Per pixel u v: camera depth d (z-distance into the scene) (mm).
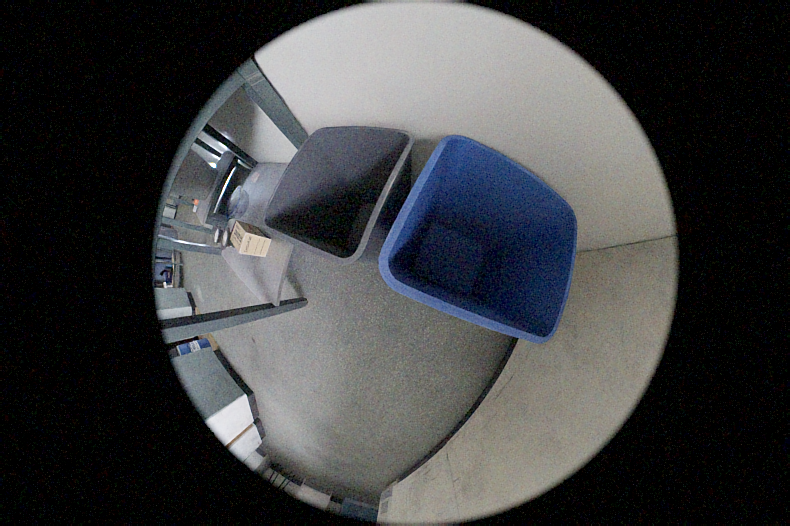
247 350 573
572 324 283
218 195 329
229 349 560
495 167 218
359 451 514
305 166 254
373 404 572
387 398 577
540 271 256
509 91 93
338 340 604
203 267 620
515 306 296
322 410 554
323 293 622
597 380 119
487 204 338
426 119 202
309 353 593
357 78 122
